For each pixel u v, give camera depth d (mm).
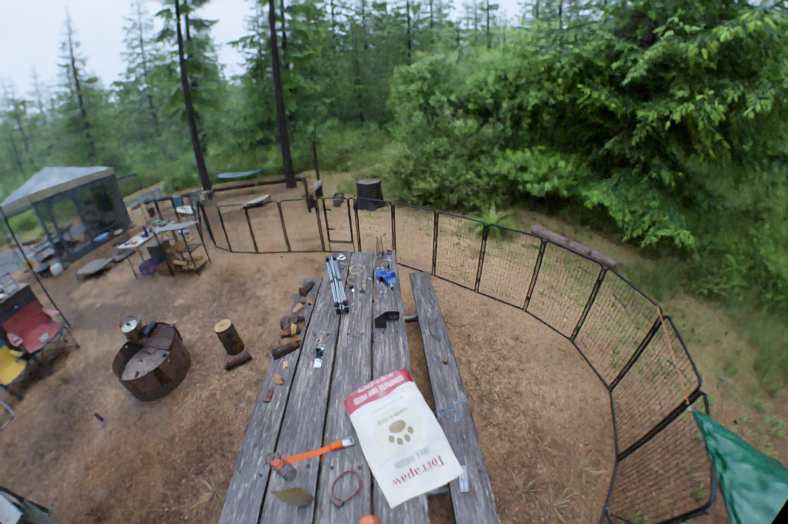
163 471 1226
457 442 1253
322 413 1182
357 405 1134
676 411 856
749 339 1389
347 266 2526
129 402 1679
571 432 1484
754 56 989
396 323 1792
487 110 6220
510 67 4501
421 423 1035
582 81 3493
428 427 1022
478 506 916
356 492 817
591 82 3317
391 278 2274
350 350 1582
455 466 900
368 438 993
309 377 1390
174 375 1932
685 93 1674
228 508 875
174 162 18398
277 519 701
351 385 1344
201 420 1684
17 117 10674
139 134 18468
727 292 1969
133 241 3613
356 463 948
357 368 1452
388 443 968
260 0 6540
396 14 11222
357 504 782
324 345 1615
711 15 1484
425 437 984
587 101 3261
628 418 1434
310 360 1507
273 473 879
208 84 7080
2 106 12999
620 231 4064
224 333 2245
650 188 3092
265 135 12374
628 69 2628
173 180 10643
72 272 4069
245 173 8988
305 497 735
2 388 1242
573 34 3098
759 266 1724
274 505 751
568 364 2065
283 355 1900
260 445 1234
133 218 7993
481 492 977
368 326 1777
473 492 984
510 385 1982
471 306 2999
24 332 1633
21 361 1454
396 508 765
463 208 6095
